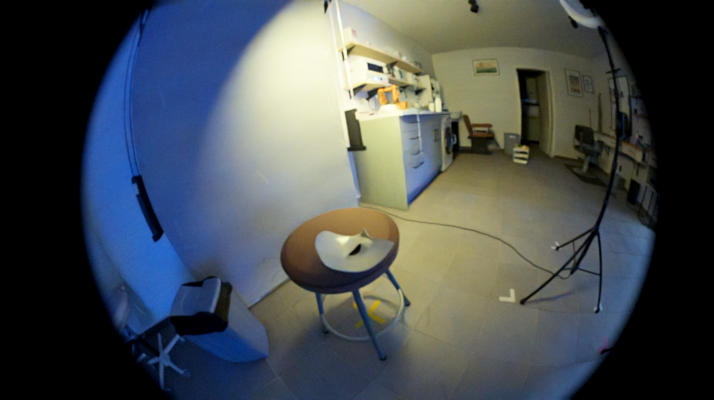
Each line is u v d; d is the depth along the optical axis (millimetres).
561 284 448
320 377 403
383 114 1322
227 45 482
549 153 2455
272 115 827
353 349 537
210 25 336
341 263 328
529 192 1403
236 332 369
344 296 830
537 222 970
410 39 2379
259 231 862
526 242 847
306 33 820
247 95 682
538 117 3286
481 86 2878
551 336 258
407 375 393
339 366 459
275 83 787
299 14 718
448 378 335
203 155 569
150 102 251
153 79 215
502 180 1813
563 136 1977
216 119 585
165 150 393
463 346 448
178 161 462
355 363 472
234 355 358
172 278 514
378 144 1482
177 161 458
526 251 782
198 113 499
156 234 353
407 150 1428
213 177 628
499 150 3215
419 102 2803
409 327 609
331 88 1101
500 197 1464
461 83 3141
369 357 495
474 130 3367
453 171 2383
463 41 2265
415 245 1135
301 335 603
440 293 744
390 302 758
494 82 2638
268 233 909
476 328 503
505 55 2145
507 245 894
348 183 1386
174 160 443
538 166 2023
